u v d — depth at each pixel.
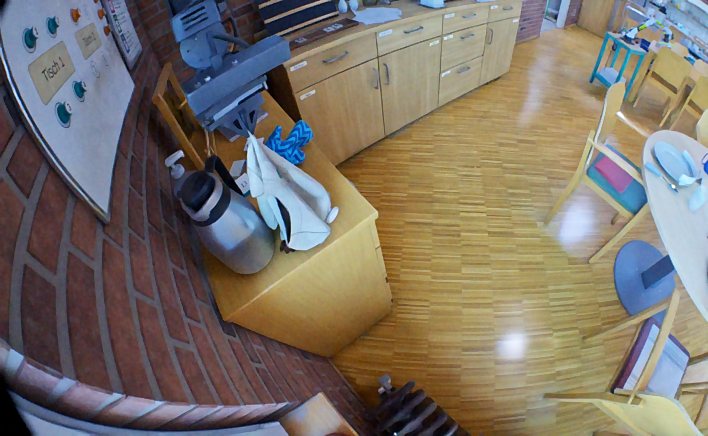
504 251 1.475
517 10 1.968
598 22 3.722
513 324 1.228
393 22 1.323
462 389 1.052
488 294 1.332
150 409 0.145
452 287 1.363
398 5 1.538
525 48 3.125
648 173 0.866
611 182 1.123
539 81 2.591
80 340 0.092
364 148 1.958
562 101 2.378
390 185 1.768
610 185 1.124
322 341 0.933
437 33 1.606
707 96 1.522
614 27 4.039
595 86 2.630
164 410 0.160
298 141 0.708
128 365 0.142
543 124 2.144
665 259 1.094
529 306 1.277
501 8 1.825
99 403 0.079
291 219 0.464
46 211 0.104
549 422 0.899
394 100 1.757
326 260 0.610
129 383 0.126
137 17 0.664
